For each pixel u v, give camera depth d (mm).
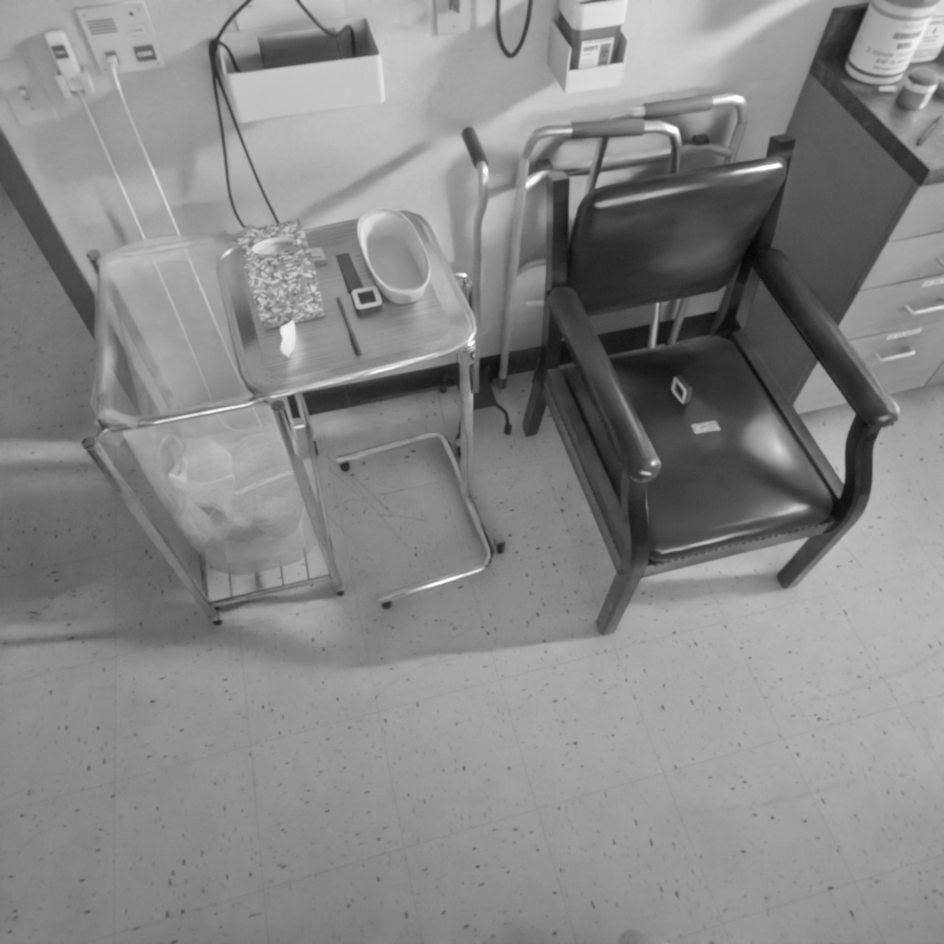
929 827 1657
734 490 1639
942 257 1747
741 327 1951
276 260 1248
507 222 1907
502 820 1662
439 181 1759
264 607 1946
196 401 2140
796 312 1644
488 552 1973
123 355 1920
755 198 1596
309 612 1938
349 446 2235
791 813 1672
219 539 1782
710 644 1890
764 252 1739
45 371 2401
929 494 2140
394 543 2051
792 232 1960
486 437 2254
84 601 1956
